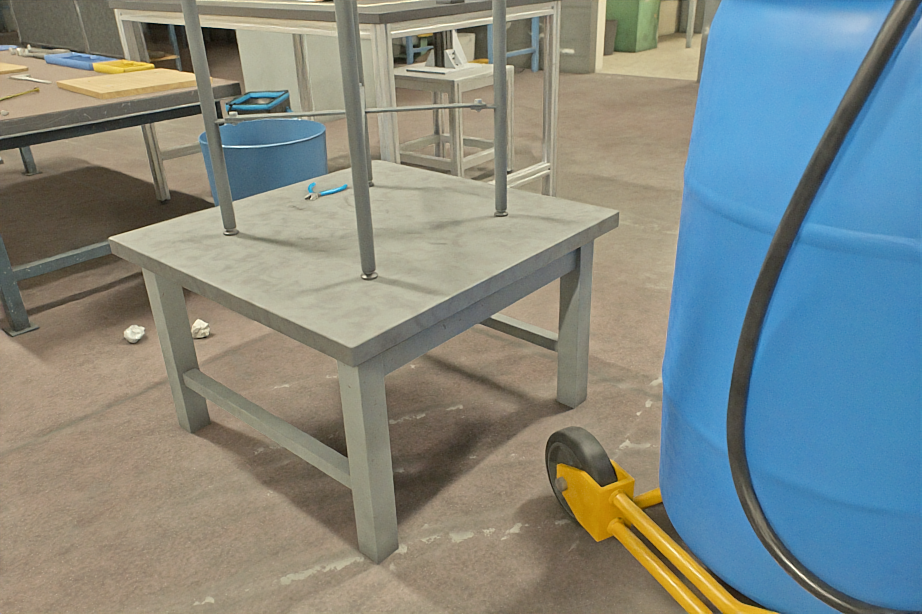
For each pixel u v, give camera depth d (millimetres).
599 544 1283
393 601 1187
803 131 779
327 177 1794
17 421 1694
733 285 901
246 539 1325
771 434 914
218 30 9020
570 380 1635
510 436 1572
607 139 3912
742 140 848
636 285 2241
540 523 1334
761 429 923
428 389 1751
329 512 1379
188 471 1505
